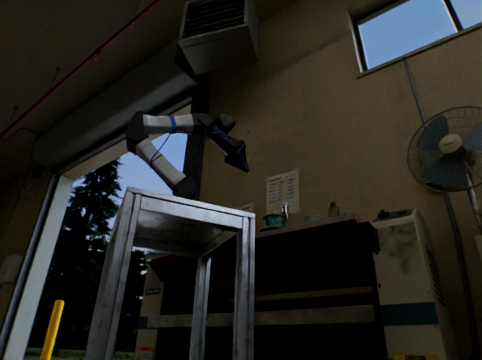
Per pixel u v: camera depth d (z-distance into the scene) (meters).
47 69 3.574
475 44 1.688
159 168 1.063
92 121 3.578
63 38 3.202
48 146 4.123
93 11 2.934
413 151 1.668
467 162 1.239
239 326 0.781
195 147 2.730
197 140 2.777
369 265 1.194
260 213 2.114
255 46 2.389
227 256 1.435
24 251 4.274
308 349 1.516
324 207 1.852
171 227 1.014
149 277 1.681
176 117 1.171
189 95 3.019
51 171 4.855
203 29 2.375
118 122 3.523
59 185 4.486
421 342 0.884
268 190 2.149
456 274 1.348
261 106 2.528
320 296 1.527
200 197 2.534
